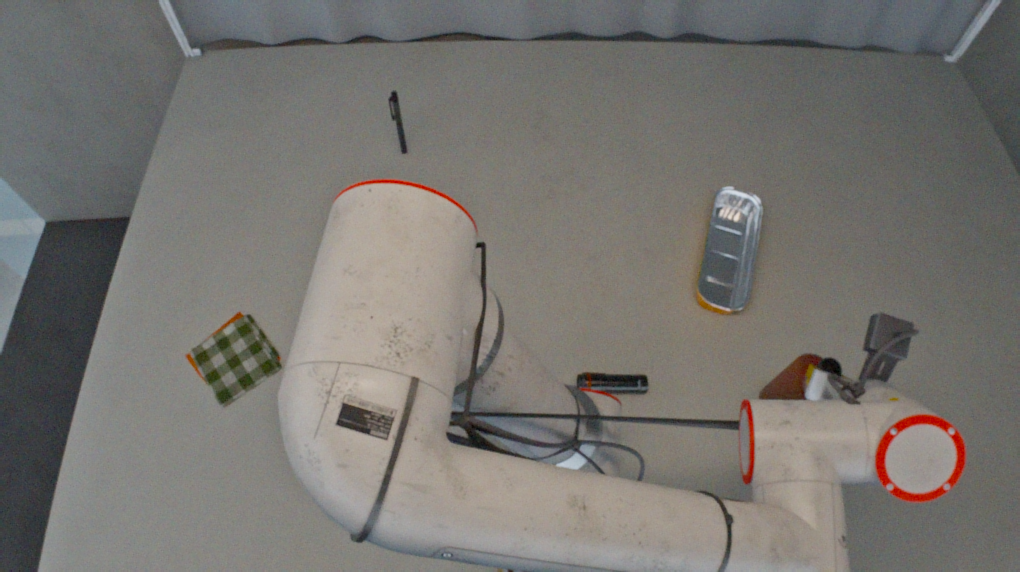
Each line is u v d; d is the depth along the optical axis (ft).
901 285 3.610
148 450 3.055
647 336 3.423
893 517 2.939
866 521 2.932
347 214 1.421
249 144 4.062
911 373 3.328
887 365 2.072
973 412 3.212
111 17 4.353
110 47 4.595
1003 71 5.519
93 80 5.186
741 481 3.037
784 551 1.505
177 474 3.001
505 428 1.921
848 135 4.206
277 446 3.088
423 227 1.397
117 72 5.138
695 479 3.041
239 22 4.426
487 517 1.252
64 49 4.851
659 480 3.038
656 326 3.454
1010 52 5.297
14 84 5.110
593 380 3.171
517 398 1.826
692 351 3.382
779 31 4.628
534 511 1.291
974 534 2.886
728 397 3.254
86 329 6.312
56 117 5.527
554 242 3.714
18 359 6.119
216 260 3.618
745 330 3.449
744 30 4.578
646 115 4.239
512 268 3.621
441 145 4.071
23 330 6.286
